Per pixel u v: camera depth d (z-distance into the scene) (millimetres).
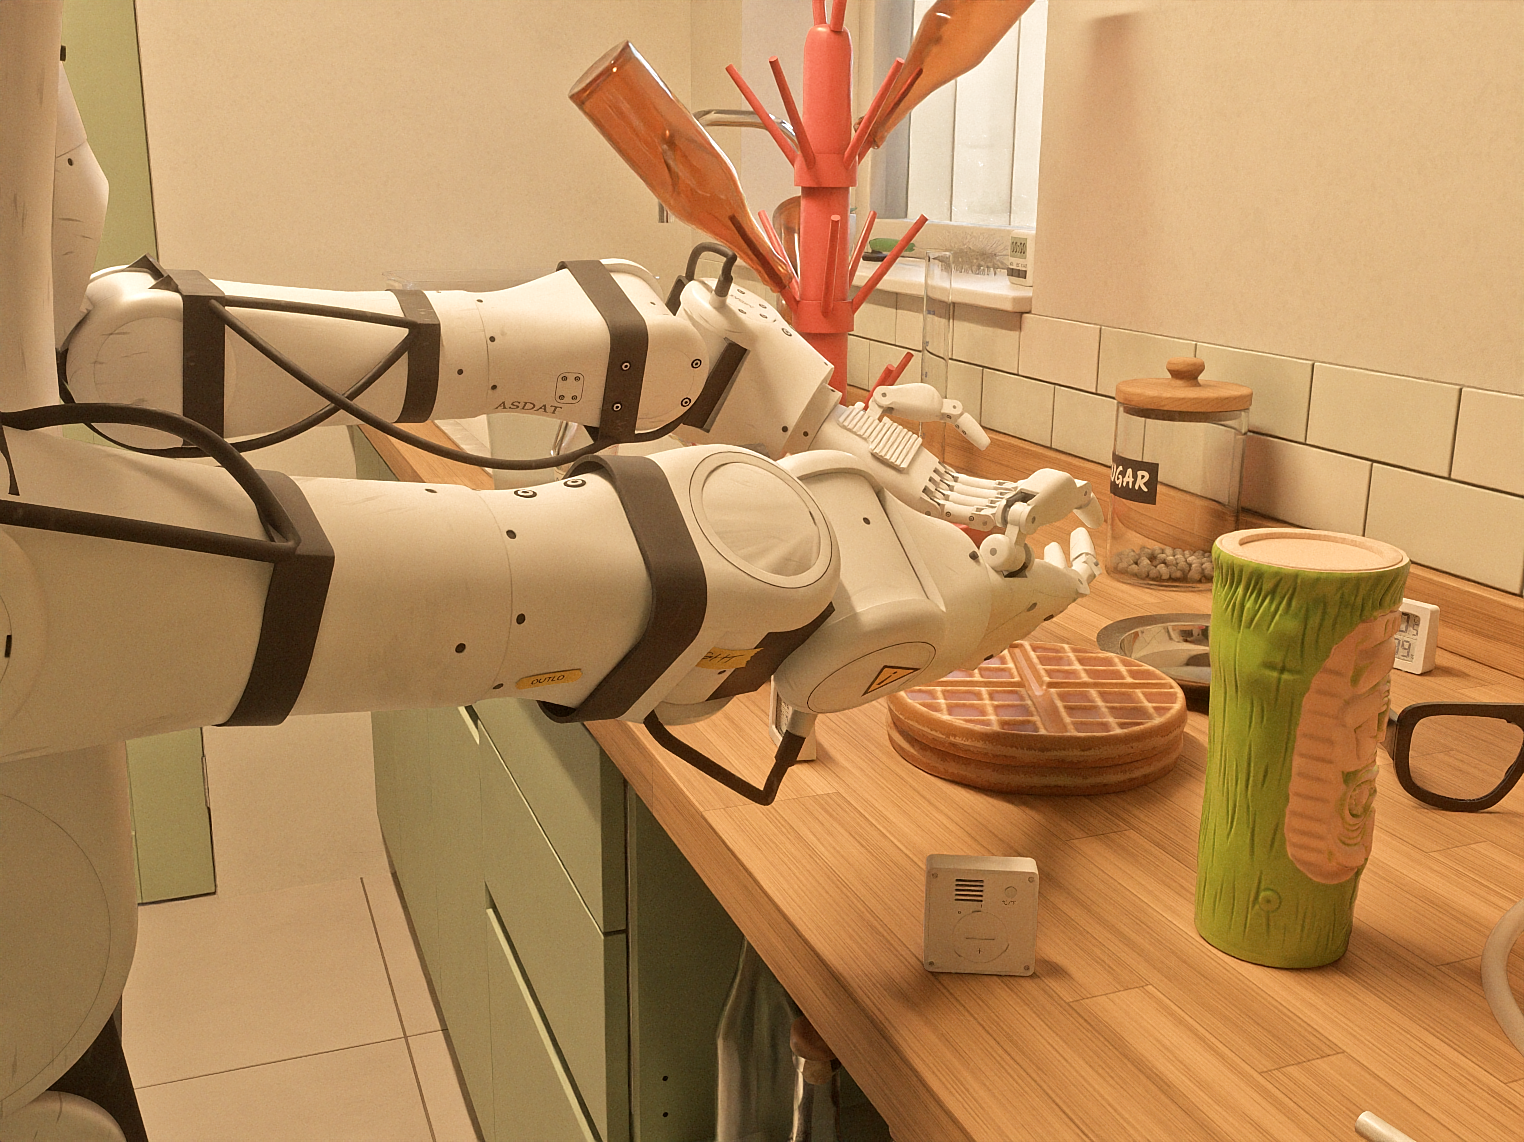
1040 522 727
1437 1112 547
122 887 551
